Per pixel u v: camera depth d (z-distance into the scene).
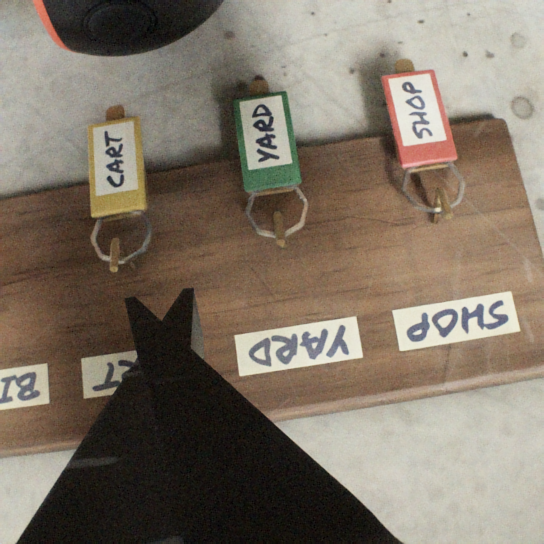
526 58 0.393
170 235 0.363
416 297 0.344
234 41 0.410
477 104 0.386
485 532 0.320
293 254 0.355
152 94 0.403
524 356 0.331
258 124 0.356
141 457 0.096
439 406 0.340
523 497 0.324
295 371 0.338
